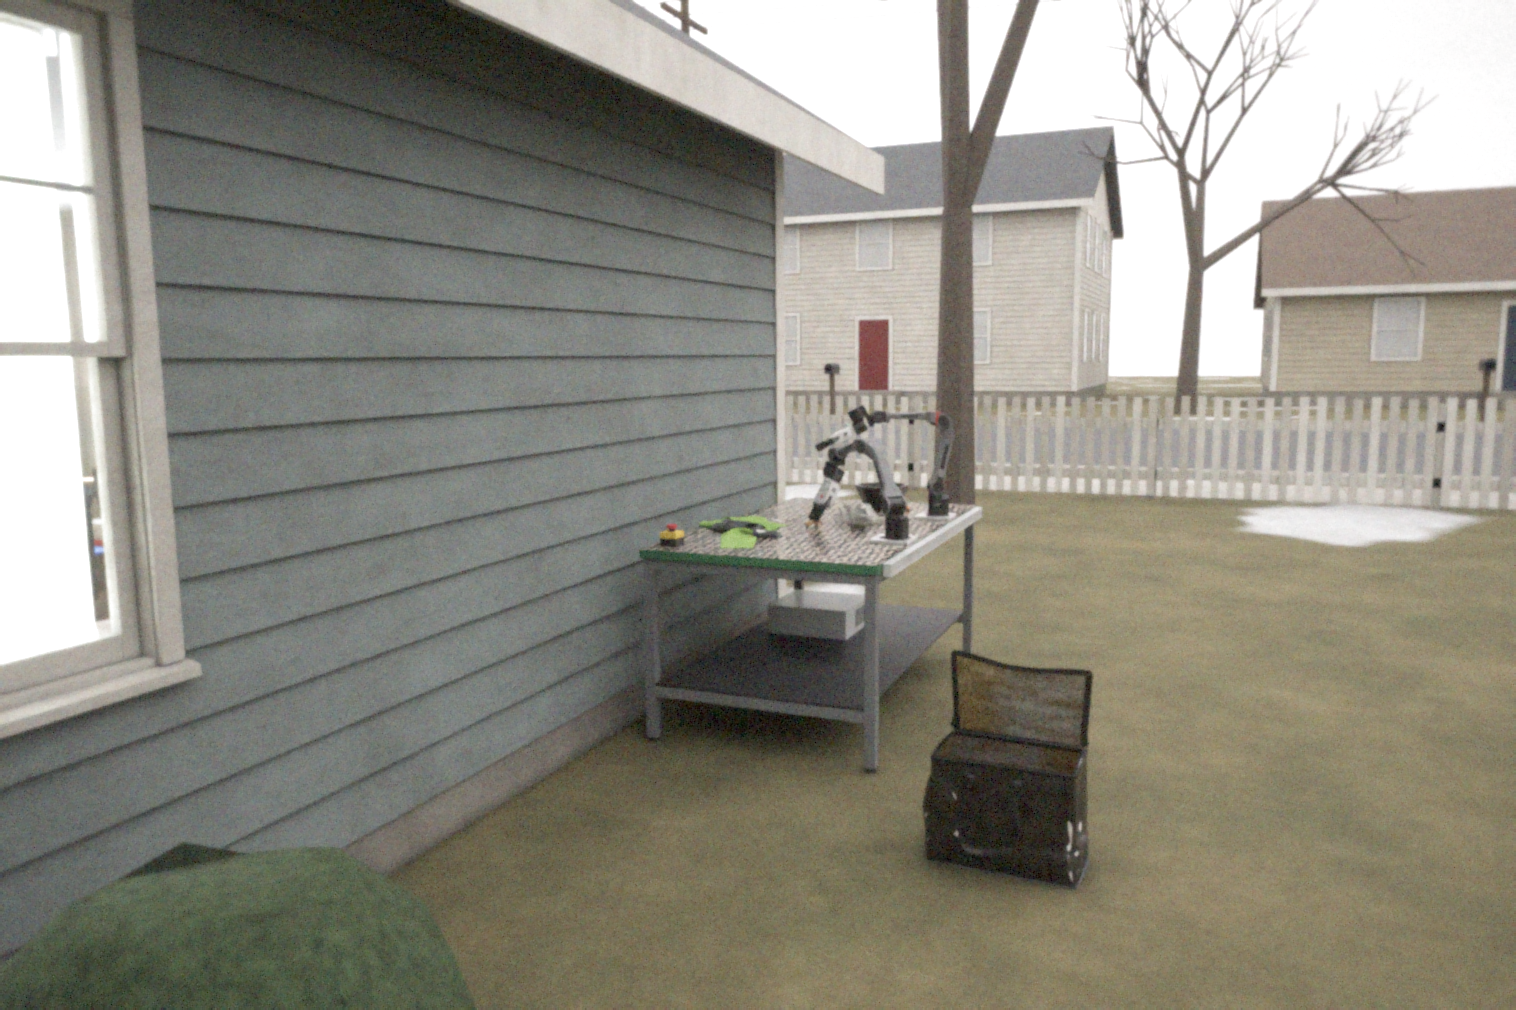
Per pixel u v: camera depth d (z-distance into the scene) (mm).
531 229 3571
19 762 2102
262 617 2623
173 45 2337
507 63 3417
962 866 3085
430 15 3090
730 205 4965
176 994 1387
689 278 4627
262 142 2561
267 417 2610
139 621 2381
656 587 4063
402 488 3064
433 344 3147
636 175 4174
